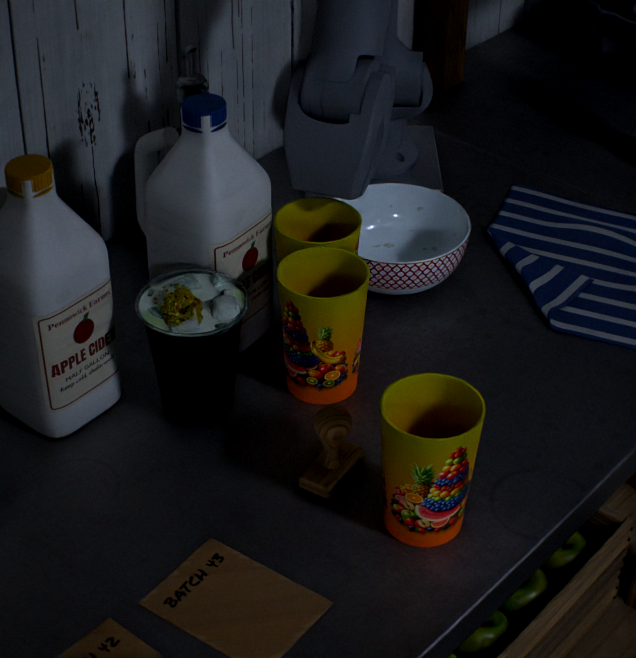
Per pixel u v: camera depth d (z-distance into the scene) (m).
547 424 1.189
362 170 1.197
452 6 1.642
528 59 1.798
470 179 1.533
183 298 1.123
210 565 1.044
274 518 1.091
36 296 1.065
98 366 1.156
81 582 1.029
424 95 1.466
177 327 1.102
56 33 1.243
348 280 1.198
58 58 1.259
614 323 1.311
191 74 1.275
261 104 1.529
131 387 1.224
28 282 1.060
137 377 1.235
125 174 1.404
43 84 1.259
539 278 1.362
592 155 1.585
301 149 1.201
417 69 1.448
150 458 1.147
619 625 1.708
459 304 1.335
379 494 1.115
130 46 1.328
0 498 1.102
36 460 1.141
